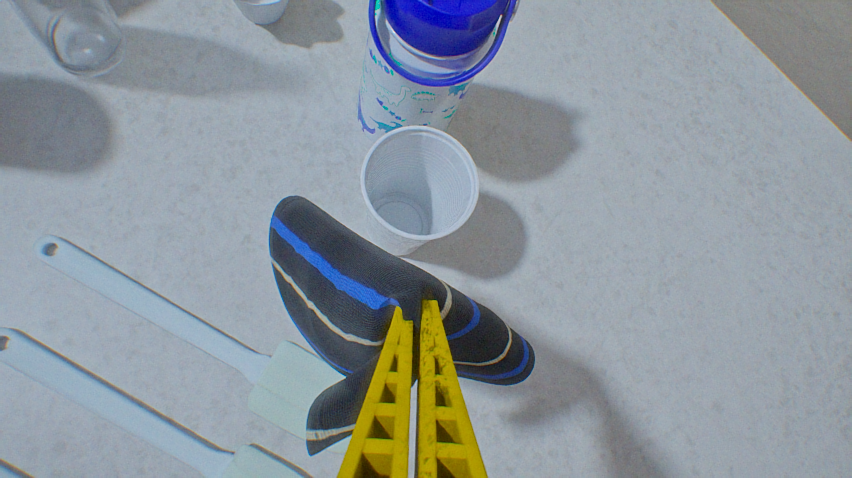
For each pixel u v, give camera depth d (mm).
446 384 130
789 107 543
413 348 149
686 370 458
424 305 156
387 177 412
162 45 448
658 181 497
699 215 496
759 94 541
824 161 535
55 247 398
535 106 494
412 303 151
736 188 510
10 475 354
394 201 448
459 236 452
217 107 444
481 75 492
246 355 394
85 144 419
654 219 487
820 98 612
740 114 531
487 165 472
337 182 446
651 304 467
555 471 420
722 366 465
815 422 467
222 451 385
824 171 532
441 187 406
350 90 467
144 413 374
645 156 501
